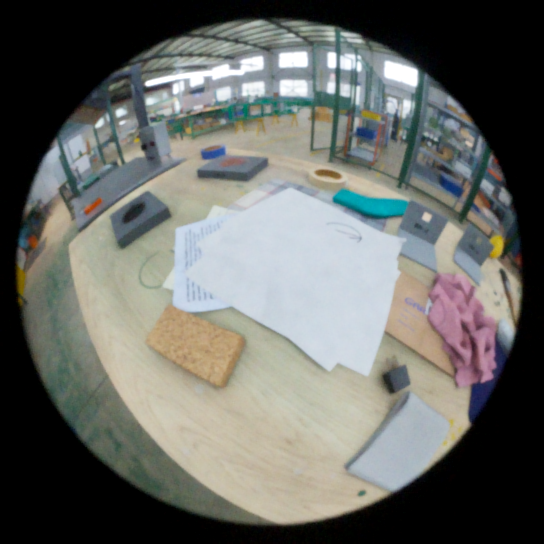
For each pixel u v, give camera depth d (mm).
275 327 237
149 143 775
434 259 298
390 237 328
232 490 106
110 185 787
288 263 300
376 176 2427
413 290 258
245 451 144
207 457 135
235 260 308
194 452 137
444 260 302
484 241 247
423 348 197
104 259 332
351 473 111
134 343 221
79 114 364
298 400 182
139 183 716
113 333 227
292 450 144
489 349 148
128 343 220
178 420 162
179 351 191
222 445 147
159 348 192
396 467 99
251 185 478
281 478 119
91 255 346
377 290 262
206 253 319
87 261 333
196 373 177
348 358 206
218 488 106
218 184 495
